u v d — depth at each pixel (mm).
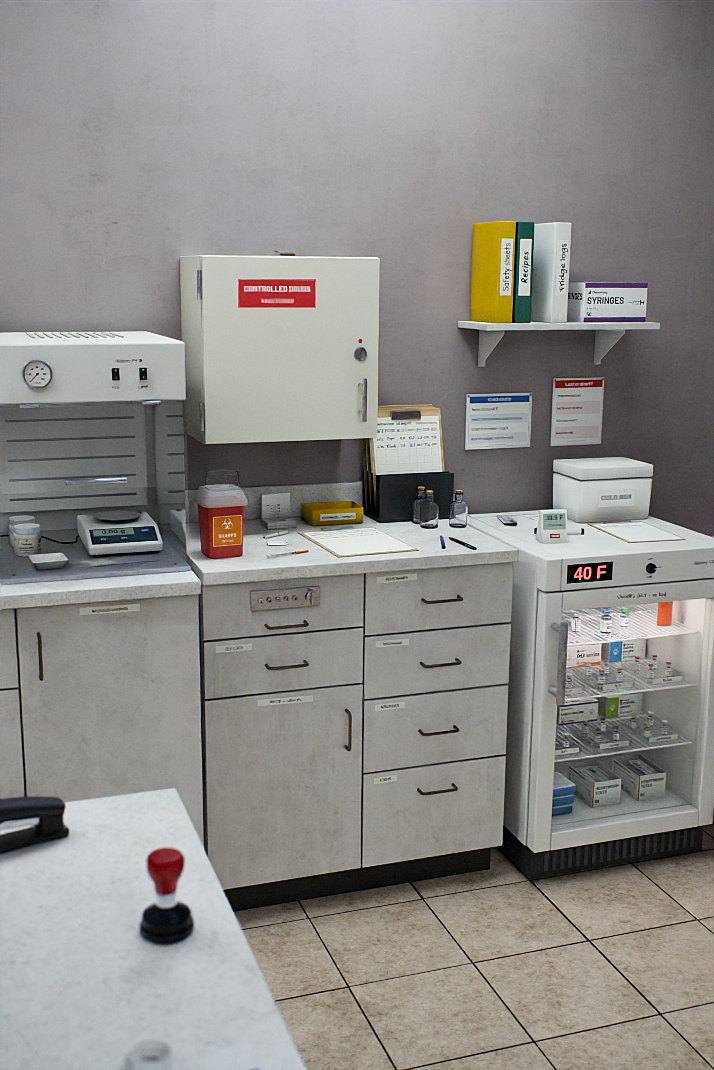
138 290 3086
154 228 3066
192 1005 1108
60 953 1190
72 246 3010
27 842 1407
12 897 1296
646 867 3267
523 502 3580
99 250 3033
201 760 2756
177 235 3088
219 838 2890
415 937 2913
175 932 1208
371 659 2921
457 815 3096
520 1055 2475
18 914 1262
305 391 3007
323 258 2950
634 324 3347
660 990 2704
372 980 2734
